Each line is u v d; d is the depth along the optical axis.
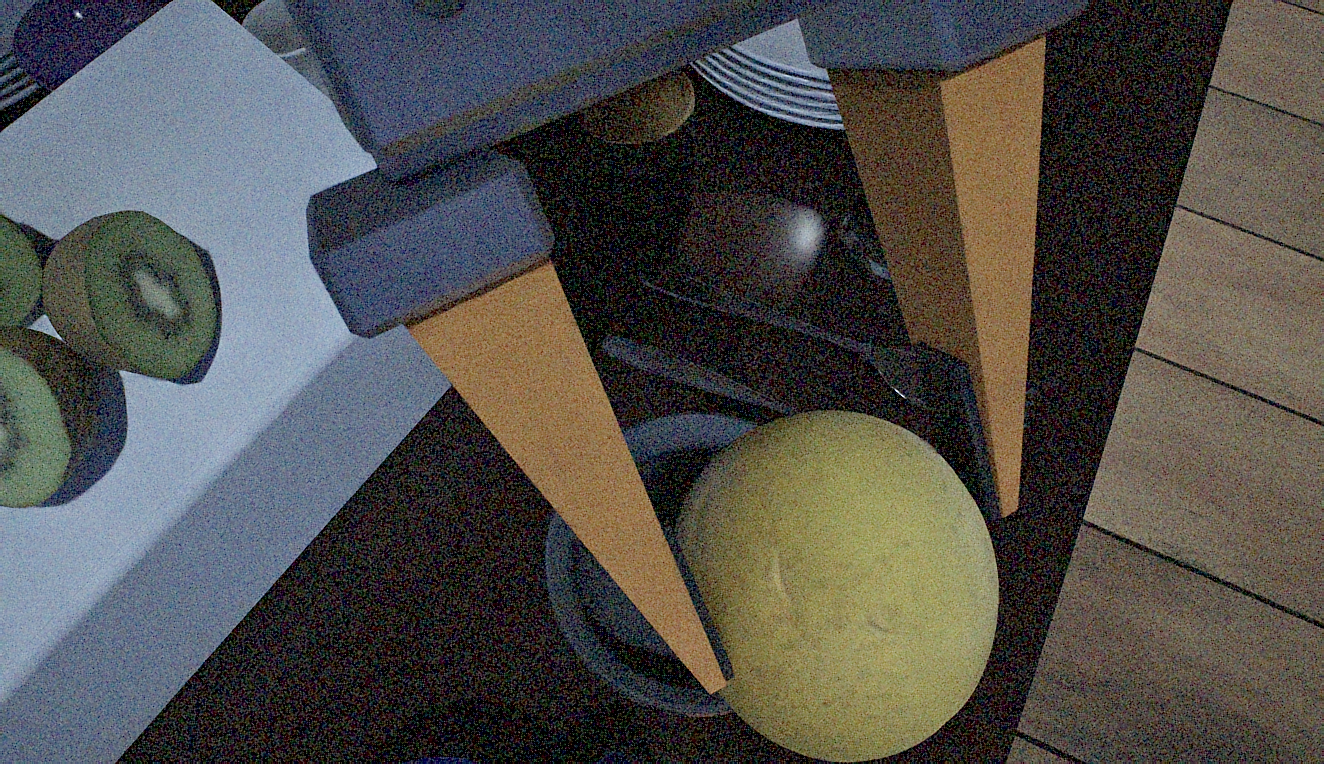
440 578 0.392
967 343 0.139
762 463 0.141
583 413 0.113
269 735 0.362
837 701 0.131
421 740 0.361
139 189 0.332
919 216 0.135
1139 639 1.153
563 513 0.118
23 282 0.296
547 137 0.508
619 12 0.089
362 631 0.381
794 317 0.453
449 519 0.404
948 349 0.146
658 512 0.134
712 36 0.109
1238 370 1.335
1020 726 1.105
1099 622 1.164
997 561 0.394
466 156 0.103
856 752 0.139
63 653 0.297
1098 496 1.244
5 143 0.321
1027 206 0.130
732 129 0.510
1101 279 0.463
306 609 0.386
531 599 0.388
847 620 0.126
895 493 0.129
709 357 0.442
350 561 0.396
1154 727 1.102
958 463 0.156
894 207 0.140
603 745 0.360
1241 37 1.663
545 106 0.104
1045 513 0.404
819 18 0.132
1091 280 0.462
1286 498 1.240
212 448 0.318
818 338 0.435
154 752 0.358
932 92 0.118
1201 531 1.219
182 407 0.319
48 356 0.270
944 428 0.155
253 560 0.367
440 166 0.102
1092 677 1.131
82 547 0.298
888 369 0.428
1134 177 0.494
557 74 0.089
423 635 0.381
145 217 0.294
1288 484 1.250
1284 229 1.455
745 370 0.439
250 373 0.328
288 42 0.488
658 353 0.440
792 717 0.137
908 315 0.152
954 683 0.132
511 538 0.400
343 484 0.397
